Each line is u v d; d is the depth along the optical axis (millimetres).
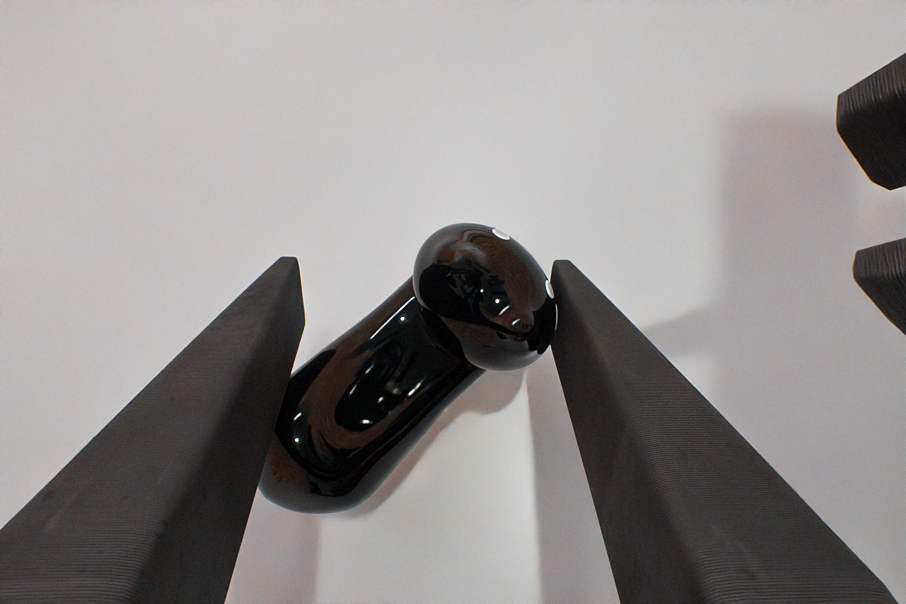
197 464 82
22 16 241
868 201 193
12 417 196
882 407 176
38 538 70
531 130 209
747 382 181
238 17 232
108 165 219
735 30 214
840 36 210
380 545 177
